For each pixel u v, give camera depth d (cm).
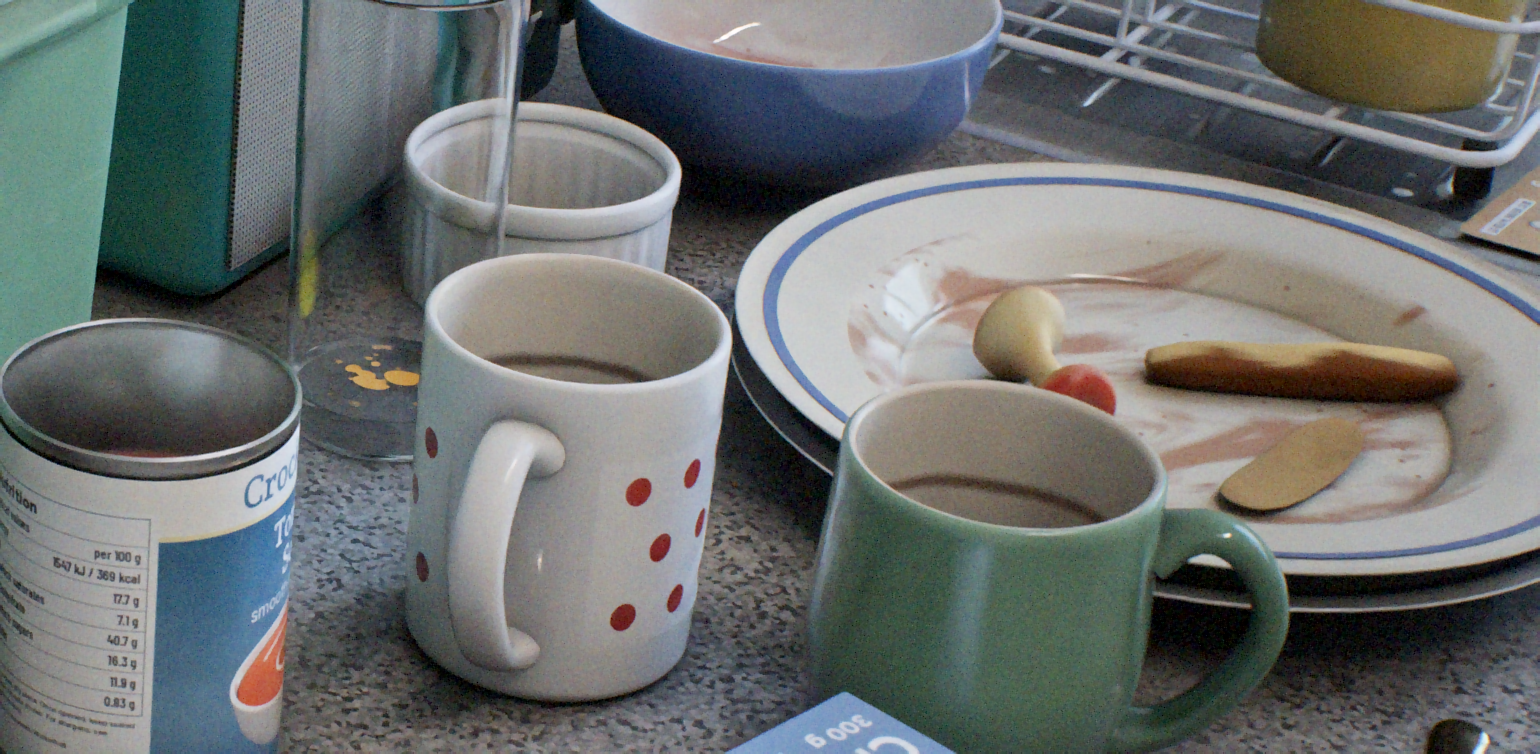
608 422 86.0
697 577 91.2
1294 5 125.2
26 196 88.0
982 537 81.4
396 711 89.6
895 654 83.6
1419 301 107.8
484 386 86.6
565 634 88.9
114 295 110.6
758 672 92.2
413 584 91.5
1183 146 125.4
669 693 91.1
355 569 96.0
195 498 78.8
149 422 85.6
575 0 118.5
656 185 111.7
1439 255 109.9
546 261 92.3
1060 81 132.2
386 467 101.3
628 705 90.5
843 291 106.3
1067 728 83.8
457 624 86.3
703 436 88.1
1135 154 124.2
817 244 108.6
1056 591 81.8
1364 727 91.3
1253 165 124.2
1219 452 101.0
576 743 88.7
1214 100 125.0
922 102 114.3
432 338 88.1
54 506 79.4
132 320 84.4
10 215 87.6
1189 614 96.1
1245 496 98.0
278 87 107.9
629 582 88.5
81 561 79.7
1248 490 98.4
